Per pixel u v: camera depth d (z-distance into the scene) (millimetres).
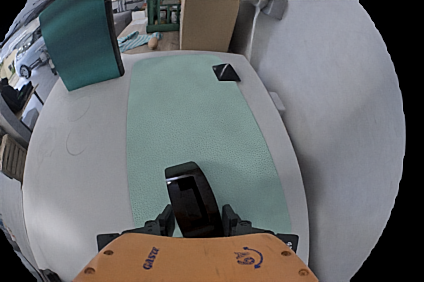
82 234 110
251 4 330
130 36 546
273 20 268
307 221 142
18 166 434
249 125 215
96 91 230
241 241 57
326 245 116
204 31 376
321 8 86
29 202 91
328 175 181
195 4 281
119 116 206
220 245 55
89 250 100
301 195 165
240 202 157
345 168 135
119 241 52
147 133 192
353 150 117
